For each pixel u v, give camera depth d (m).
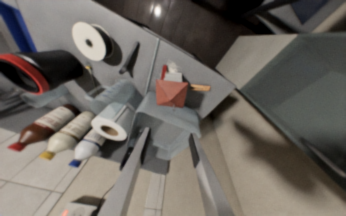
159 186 0.485
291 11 0.547
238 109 0.963
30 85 0.232
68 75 0.271
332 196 0.341
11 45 0.441
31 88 0.230
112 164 0.462
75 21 0.228
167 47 0.254
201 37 0.920
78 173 0.381
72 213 0.286
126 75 0.318
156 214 0.399
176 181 0.544
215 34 0.892
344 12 0.496
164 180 0.515
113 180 0.420
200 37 0.921
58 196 0.311
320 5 0.509
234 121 0.950
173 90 0.206
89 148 0.360
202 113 0.402
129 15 0.850
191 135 0.093
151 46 0.255
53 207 0.293
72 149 0.419
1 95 0.358
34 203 0.277
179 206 0.462
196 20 0.838
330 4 0.506
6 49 0.435
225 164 0.823
